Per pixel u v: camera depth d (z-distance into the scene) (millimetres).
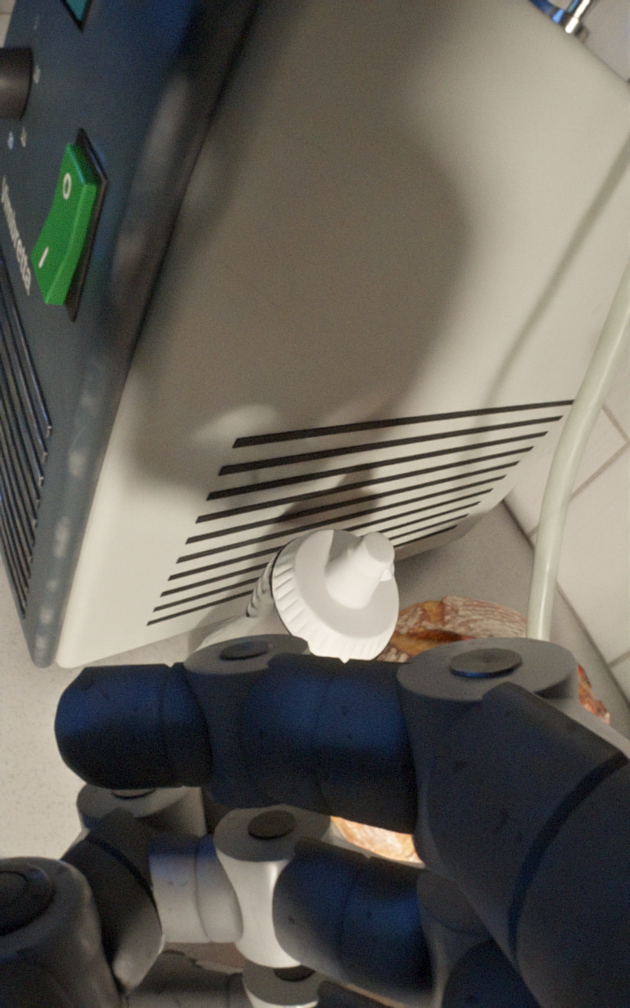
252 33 108
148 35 115
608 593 555
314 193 147
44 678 330
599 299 281
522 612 553
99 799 110
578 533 572
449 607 396
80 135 148
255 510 278
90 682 96
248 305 169
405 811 71
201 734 90
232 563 314
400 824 73
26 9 193
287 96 120
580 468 560
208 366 182
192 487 234
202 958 282
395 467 323
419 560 528
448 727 66
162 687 94
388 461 310
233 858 92
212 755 91
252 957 93
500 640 83
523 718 56
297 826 99
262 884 90
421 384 261
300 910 84
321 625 245
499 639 83
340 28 111
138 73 120
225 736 89
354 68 121
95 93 141
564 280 248
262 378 201
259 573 348
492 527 603
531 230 205
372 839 324
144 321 162
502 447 388
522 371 305
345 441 269
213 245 145
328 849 90
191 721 90
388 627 259
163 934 93
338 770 75
